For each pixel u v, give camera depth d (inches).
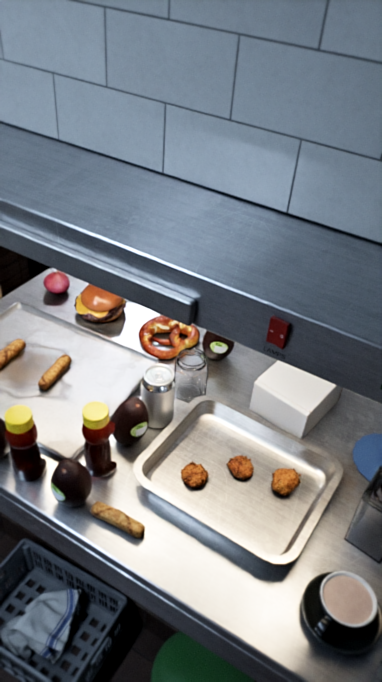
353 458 43.62
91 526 38.03
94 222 28.06
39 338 52.21
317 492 41.24
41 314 54.66
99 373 49.18
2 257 81.99
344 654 32.81
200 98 29.12
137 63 29.95
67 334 52.91
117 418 41.50
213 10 26.42
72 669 66.02
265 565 36.71
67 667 66.58
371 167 26.44
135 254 26.40
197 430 45.04
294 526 38.96
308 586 35.06
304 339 23.85
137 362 50.59
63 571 70.81
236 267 25.74
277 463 43.04
